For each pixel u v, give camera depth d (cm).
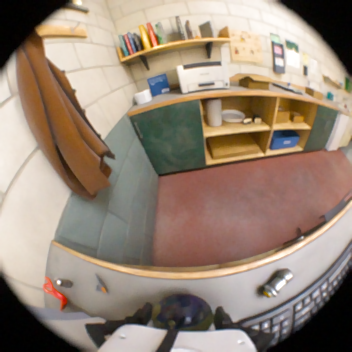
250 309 7.3
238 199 110.8
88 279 14.5
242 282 11.1
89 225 42.3
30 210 17.8
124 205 73.3
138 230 83.1
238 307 8.3
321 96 51.3
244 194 112.2
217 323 5.6
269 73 88.1
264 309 6.2
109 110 67.6
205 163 135.2
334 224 7.8
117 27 55.3
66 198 33.9
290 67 68.6
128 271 15.8
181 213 117.2
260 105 105.4
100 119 58.7
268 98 86.0
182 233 103.2
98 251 42.0
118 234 60.2
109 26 45.8
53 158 22.9
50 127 20.1
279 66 72.5
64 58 23.6
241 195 112.6
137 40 61.6
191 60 94.3
